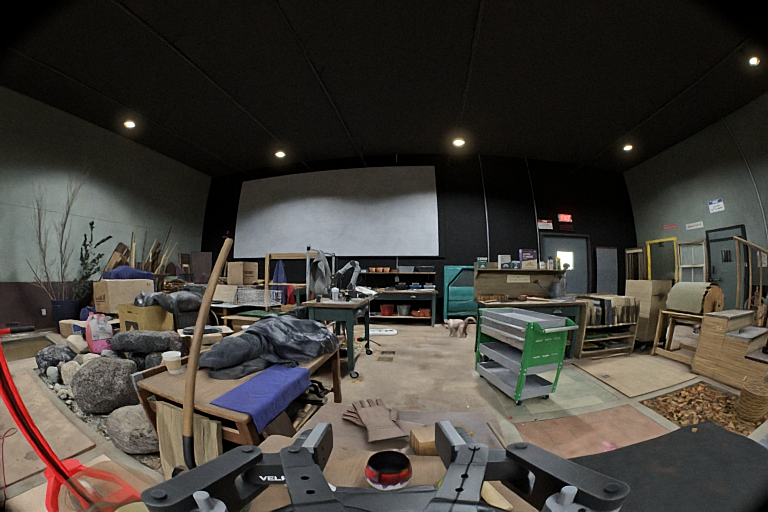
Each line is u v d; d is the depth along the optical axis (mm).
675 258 3000
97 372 884
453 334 3765
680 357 1447
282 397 826
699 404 745
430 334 3934
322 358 1297
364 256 5248
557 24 993
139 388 676
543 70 1927
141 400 666
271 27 1321
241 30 1258
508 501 250
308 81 2535
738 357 704
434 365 2476
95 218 2747
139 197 3661
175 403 841
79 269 2525
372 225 5242
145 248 4026
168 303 2073
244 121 3398
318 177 5402
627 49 932
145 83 1638
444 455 94
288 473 55
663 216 3475
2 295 1032
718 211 1987
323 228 5370
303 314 2255
